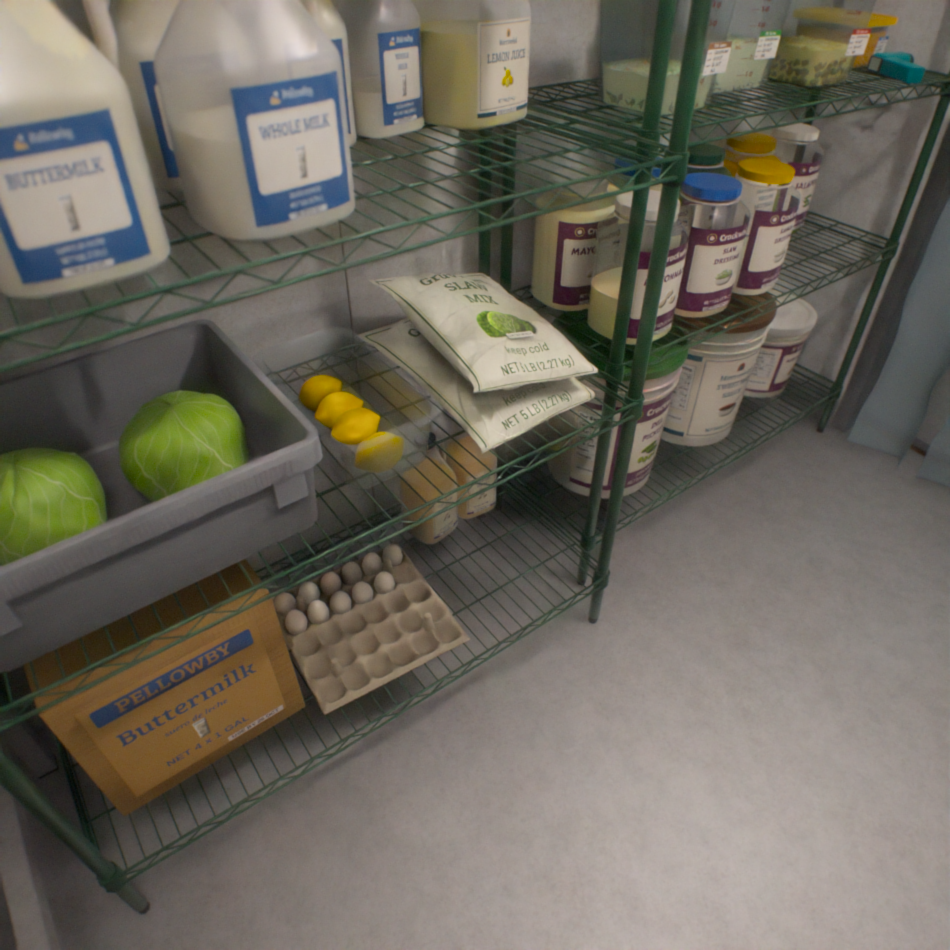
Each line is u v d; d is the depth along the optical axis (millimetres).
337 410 1049
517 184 1352
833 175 1822
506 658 1488
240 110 571
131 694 931
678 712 1385
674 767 1296
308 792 1260
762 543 1749
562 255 1315
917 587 1631
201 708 1038
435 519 1467
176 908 1102
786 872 1144
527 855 1175
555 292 1371
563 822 1218
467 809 1237
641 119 1062
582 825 1214
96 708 903
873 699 1400
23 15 472
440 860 1168
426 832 1205
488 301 1122
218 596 996
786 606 1592
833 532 1777
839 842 1180
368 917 1098
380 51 868
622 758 1311
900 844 1173
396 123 937
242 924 1086
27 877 864
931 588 1628
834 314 1983
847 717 1369
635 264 1114
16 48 472
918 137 1611
